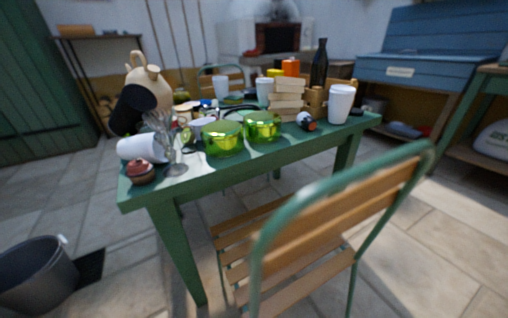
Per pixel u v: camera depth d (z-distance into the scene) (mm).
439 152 1499
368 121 781
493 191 1430
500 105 1508
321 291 913
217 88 1067
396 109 2159
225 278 982
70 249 1161
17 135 1948
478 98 1598
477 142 1449
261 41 2451
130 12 2360
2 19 1594
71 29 1974
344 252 601
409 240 1119
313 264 1024
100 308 891
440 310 832
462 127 1732
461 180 1557
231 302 890
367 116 813
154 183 478
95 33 2141
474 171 1649
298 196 205
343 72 2064
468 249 1060
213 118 693
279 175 1648
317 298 889
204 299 866
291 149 627
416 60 1556
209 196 1513
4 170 1979
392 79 1745
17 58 1725
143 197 448
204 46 2922
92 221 1343
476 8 1462
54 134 2085
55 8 2064
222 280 896
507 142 1293
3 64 1701
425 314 823
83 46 2295
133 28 2439
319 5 2620
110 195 1572
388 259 1030
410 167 348
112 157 2119
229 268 581
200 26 2780
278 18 2435
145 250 1135
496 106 1527
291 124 772
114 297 928
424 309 838
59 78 1946
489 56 1388
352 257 587
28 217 1401
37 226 1326
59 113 2029
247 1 2340
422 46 1796
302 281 535
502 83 1142
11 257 896
